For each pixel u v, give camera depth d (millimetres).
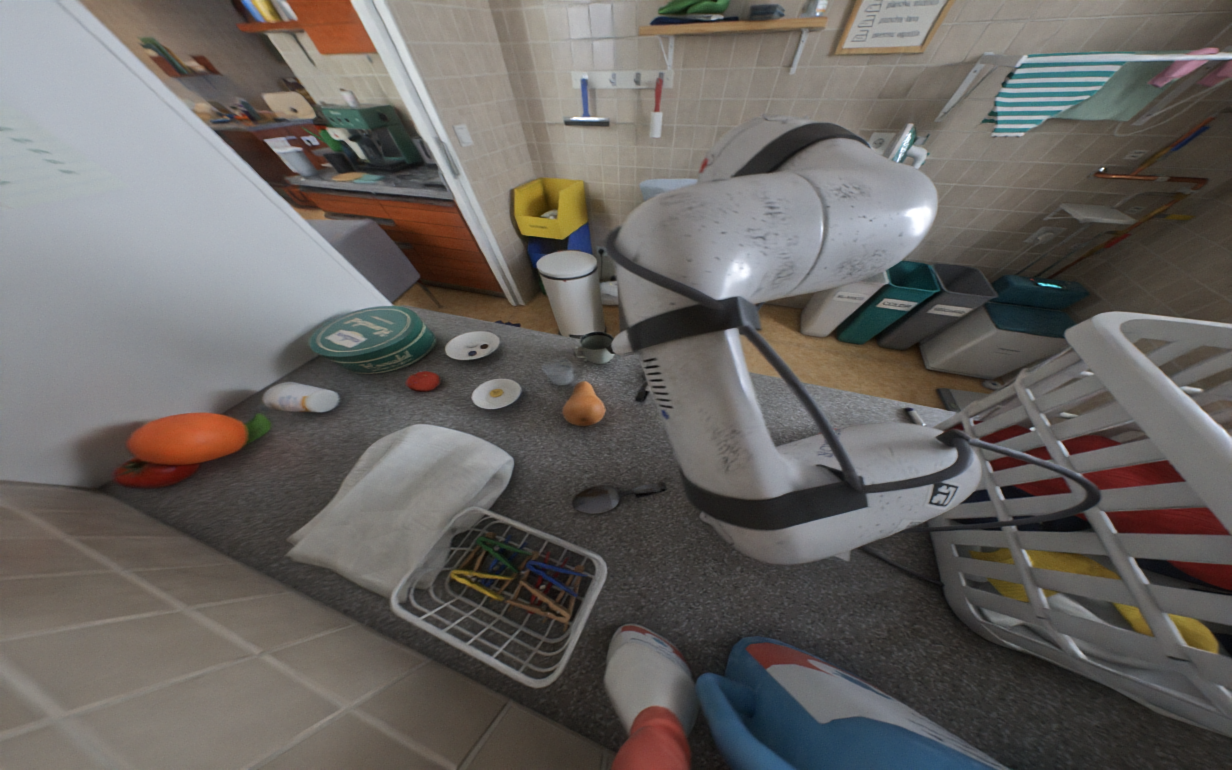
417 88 1136
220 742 169
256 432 488
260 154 3577
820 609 323
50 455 393
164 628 234
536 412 511
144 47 3300
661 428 484
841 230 134
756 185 126
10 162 311
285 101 4054
